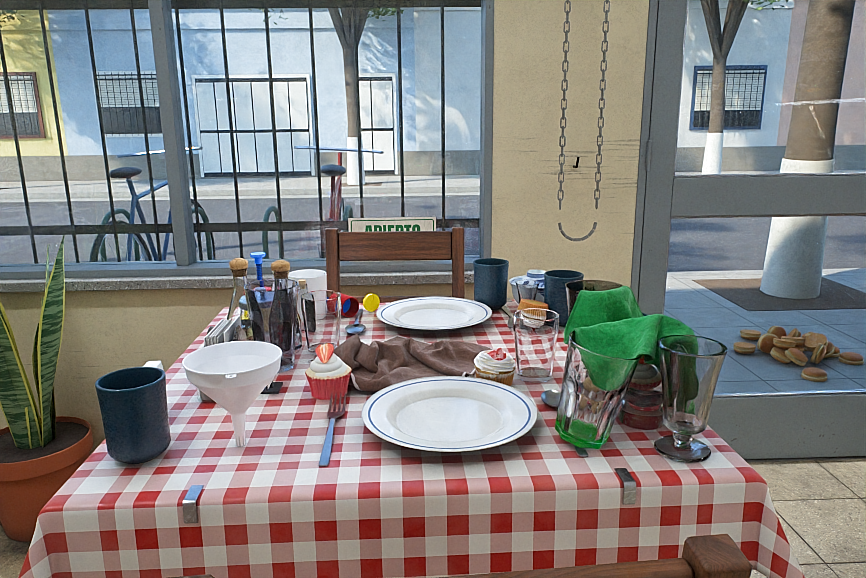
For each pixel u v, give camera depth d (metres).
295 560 0.748
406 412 0.925
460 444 0.808
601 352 0.843
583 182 2.020
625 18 1.907
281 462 0.807
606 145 1.994
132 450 0.786
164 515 0.727
